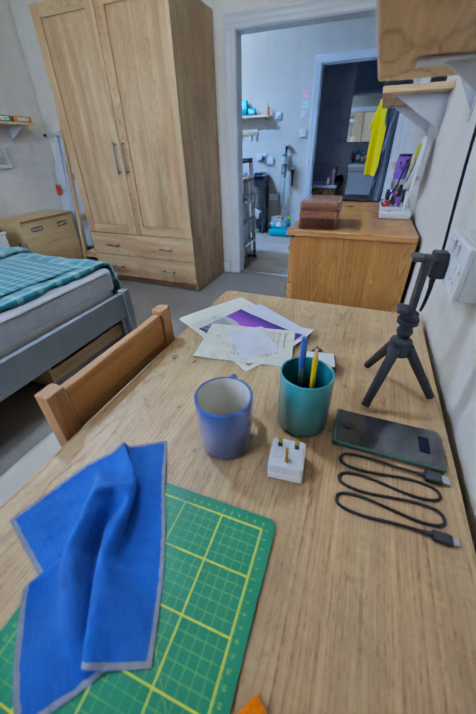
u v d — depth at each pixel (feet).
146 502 1.256
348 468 1.391
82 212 11.175
